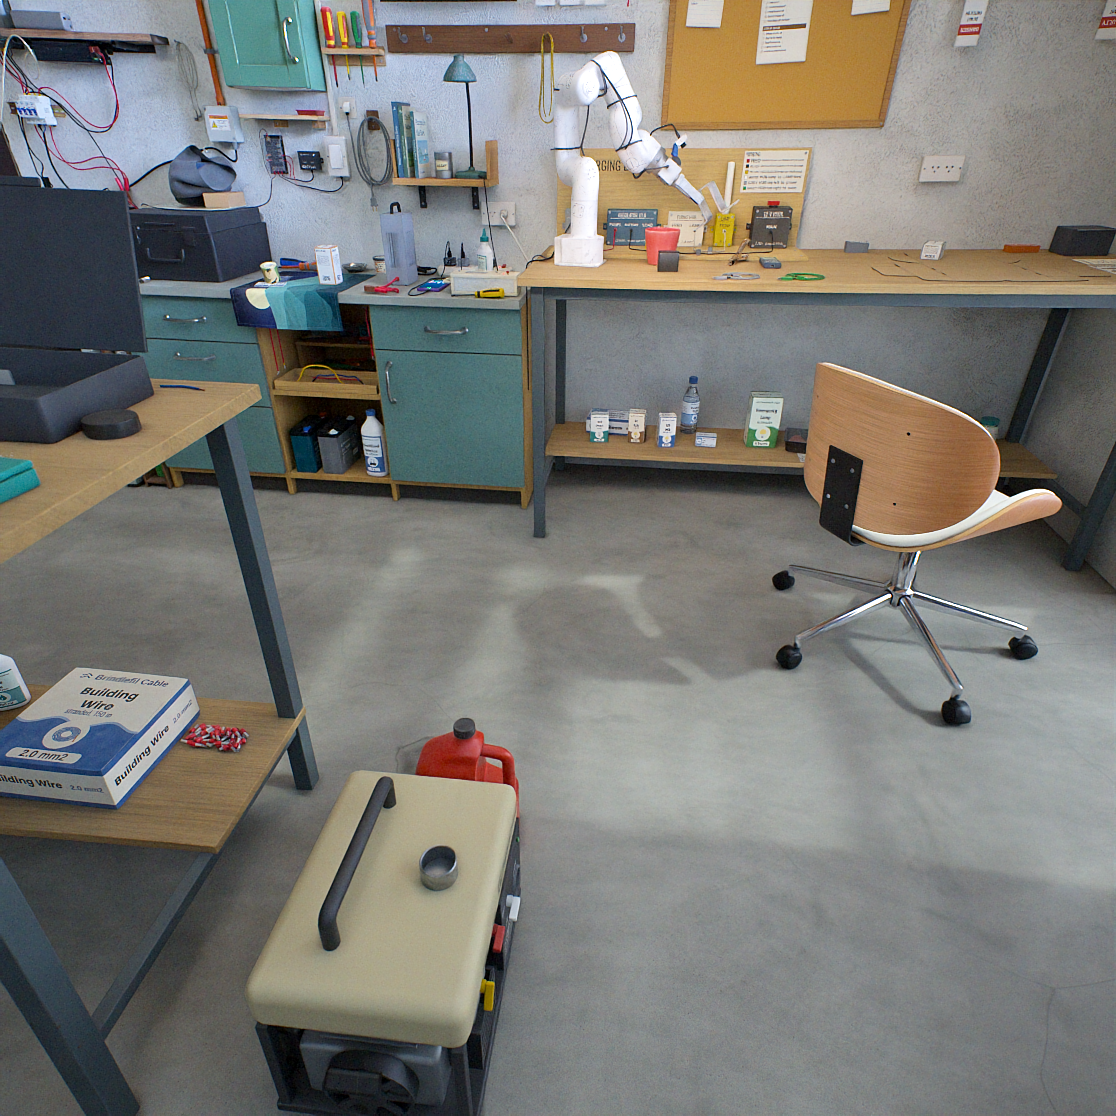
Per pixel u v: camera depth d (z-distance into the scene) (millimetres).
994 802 1498
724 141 2394
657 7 2245
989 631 2011
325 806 1476
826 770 1565
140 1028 1122
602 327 2738
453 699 1754
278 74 2330
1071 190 2355
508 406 2452
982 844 1410
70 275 1037
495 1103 1033
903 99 2286
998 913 1289
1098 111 2250
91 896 1310
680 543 2438
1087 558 2339
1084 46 2180
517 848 1197
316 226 2687
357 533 2490
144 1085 1058
